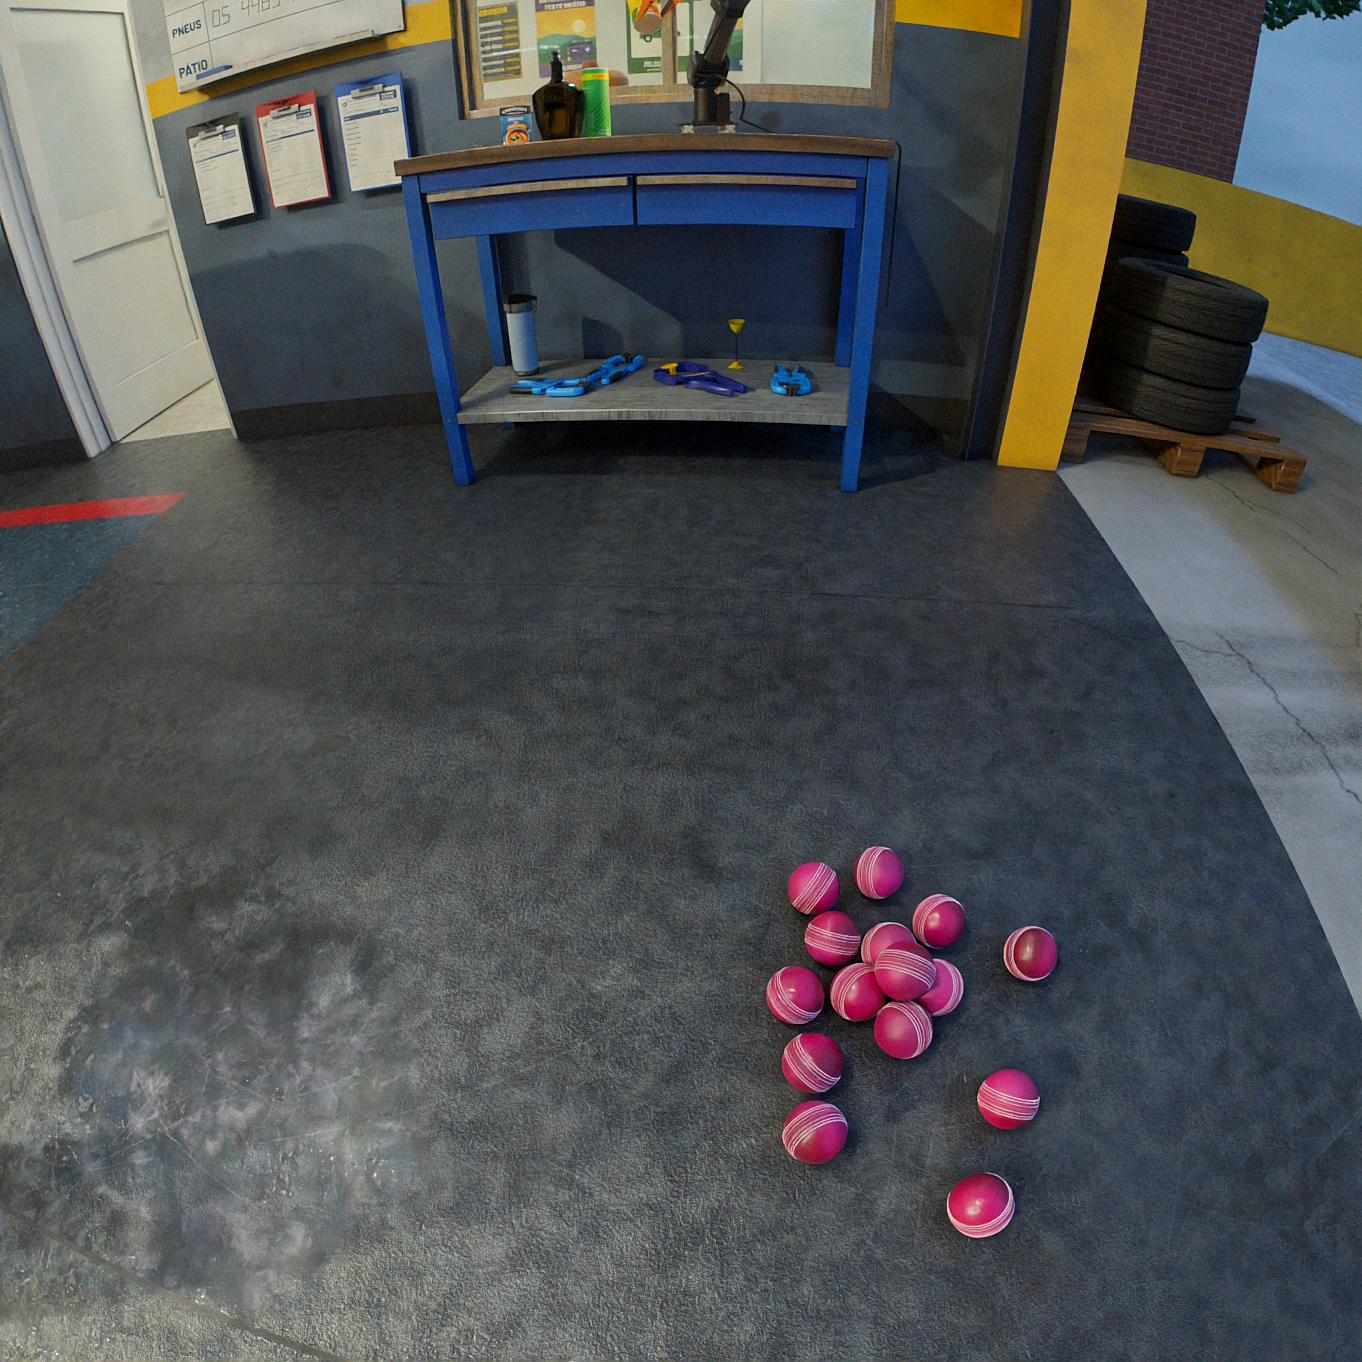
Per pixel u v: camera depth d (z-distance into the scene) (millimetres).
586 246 1913
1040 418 1936
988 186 1712
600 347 2129
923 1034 742
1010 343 1860
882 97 1600
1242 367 1865
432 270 1525
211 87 1502
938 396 2166
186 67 1437
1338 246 3970
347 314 2050
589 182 1365
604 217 1438
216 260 1892
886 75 1557
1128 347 1980
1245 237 4111
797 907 910
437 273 1554
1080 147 1419
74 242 2018
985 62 1478
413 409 2284
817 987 794
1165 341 1867
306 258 1914
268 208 1791
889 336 2049
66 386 2196
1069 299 1692
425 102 1610
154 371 2677
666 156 1343
